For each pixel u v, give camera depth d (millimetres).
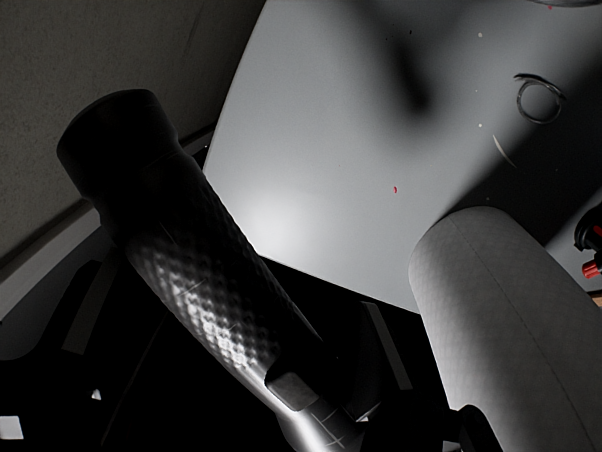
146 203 57
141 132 56
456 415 72
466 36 173
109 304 57
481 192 233
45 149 223
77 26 186
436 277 213
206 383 1964
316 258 271
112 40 245
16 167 190
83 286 61
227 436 2492
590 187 222
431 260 228
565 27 156
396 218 248
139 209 57
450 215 242
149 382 1026
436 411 67
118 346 667
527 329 127
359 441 86
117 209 56
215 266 67
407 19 172
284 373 74
